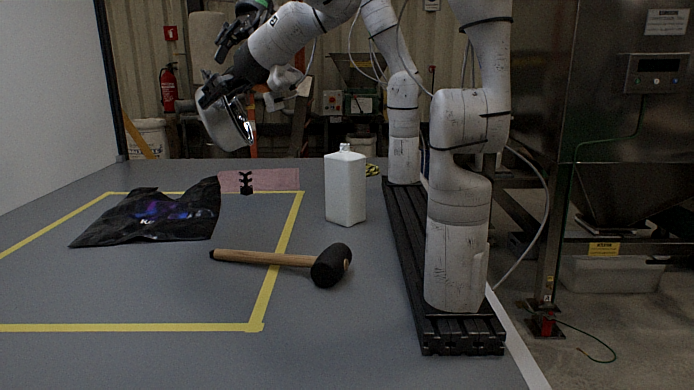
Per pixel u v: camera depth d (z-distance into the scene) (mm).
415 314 733
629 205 2247
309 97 4329
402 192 1300
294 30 723
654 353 1947
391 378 613
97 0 1734
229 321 749
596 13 1669
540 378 614
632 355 1936
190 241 1074
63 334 718
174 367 639
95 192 1473
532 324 2144
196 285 867
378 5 1256
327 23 735
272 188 1492
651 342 2021
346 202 1129
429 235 680
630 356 1930
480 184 633
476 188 627
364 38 4801
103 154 1794
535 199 4008
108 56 1789
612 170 2007
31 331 727
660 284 2523
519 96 2276
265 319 753
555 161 1857
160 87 4798
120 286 867
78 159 1629
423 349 653
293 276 899
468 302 679
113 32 4876
